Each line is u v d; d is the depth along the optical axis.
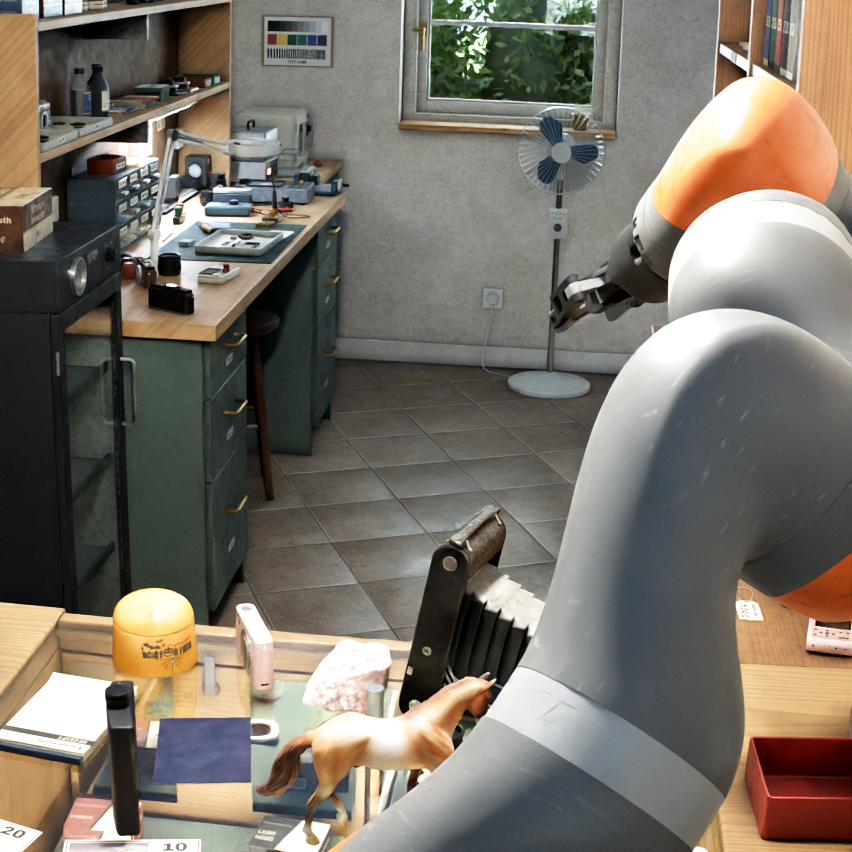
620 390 0.805
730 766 0.765
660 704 0.739
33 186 3.402
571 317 1.370
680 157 1.151
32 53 3.307
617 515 0.770
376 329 6.353
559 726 0.744
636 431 0.778
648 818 0.730
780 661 1.805
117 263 3.380
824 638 1.813
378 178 6.156
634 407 0.786
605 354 6.271
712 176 1.110
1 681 1.650
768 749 1.491
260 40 6.031
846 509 0.779
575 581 0.781
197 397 3.539
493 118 6.131
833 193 1.128
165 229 4.582
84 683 1.632
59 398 3.048
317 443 5.313
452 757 0.787
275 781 1.366
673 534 0.755
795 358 0.783
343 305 6.336
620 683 0.744
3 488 3.124
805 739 1.486
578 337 6.273
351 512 4.684
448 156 6.099
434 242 6.214
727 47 3.040
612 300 1.339
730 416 0.766
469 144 6.075
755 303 0.926
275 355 5.087
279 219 4.739
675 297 0.982
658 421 0.771
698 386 0.771
